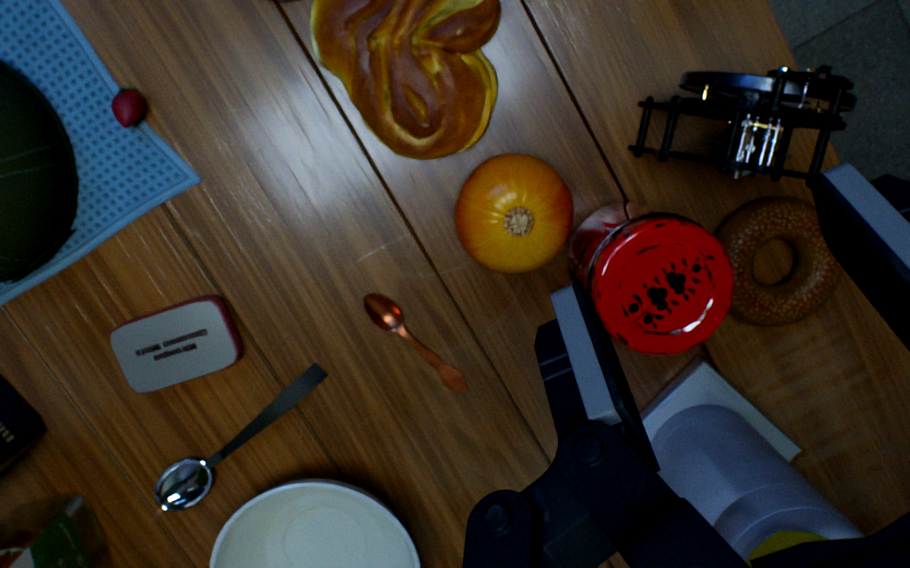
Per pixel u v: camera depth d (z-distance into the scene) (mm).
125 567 676
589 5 572
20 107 549
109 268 615
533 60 580
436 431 648
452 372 633
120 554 673
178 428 646
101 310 623
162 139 590
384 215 606
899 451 655
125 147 592
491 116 590
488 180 542
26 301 621
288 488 593
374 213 606
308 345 630
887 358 636
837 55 1300
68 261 612
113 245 611
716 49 579
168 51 577
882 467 659
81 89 582
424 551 674
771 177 542
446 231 610
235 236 609
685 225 486
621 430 133
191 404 642
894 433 651
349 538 665
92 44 576
